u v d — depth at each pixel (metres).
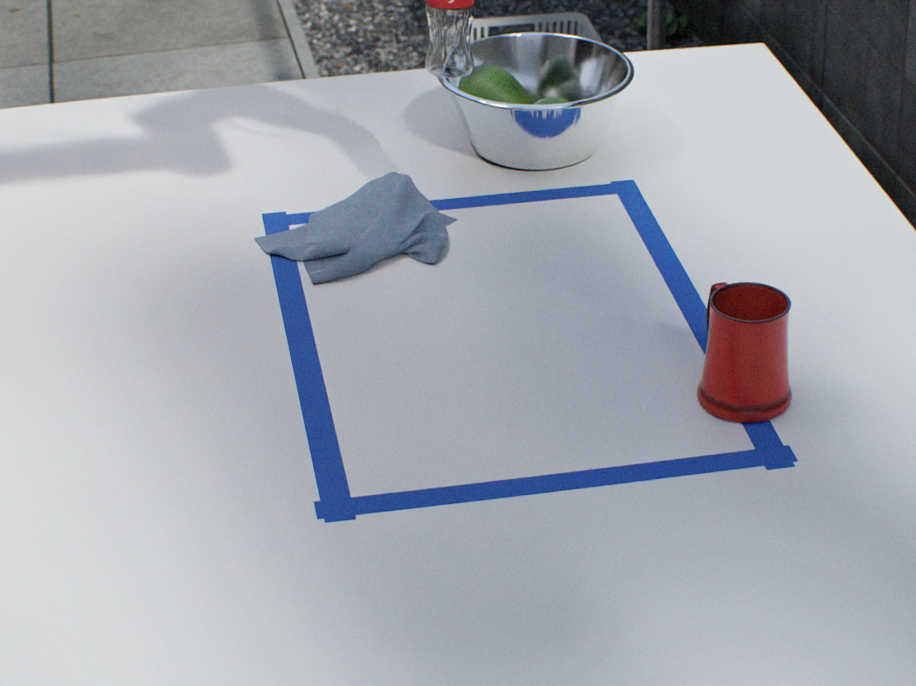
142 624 1.656
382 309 2.112
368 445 1.887
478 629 1.645
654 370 1.995
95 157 2.458
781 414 1.919
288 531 1.769
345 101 2.587
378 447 1.884
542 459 1.861
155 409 1.949
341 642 1.633
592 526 1.767
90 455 1.880
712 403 1.914
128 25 5.072
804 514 1.774
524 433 1.900
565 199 2.328
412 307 2.114
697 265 2.183
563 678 1.588
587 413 1.928
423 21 5.046
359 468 1.854
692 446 1.875
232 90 2.629
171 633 1.645
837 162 2.406
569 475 1.837
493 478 1.836
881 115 3.809
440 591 1.690
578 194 2.338
